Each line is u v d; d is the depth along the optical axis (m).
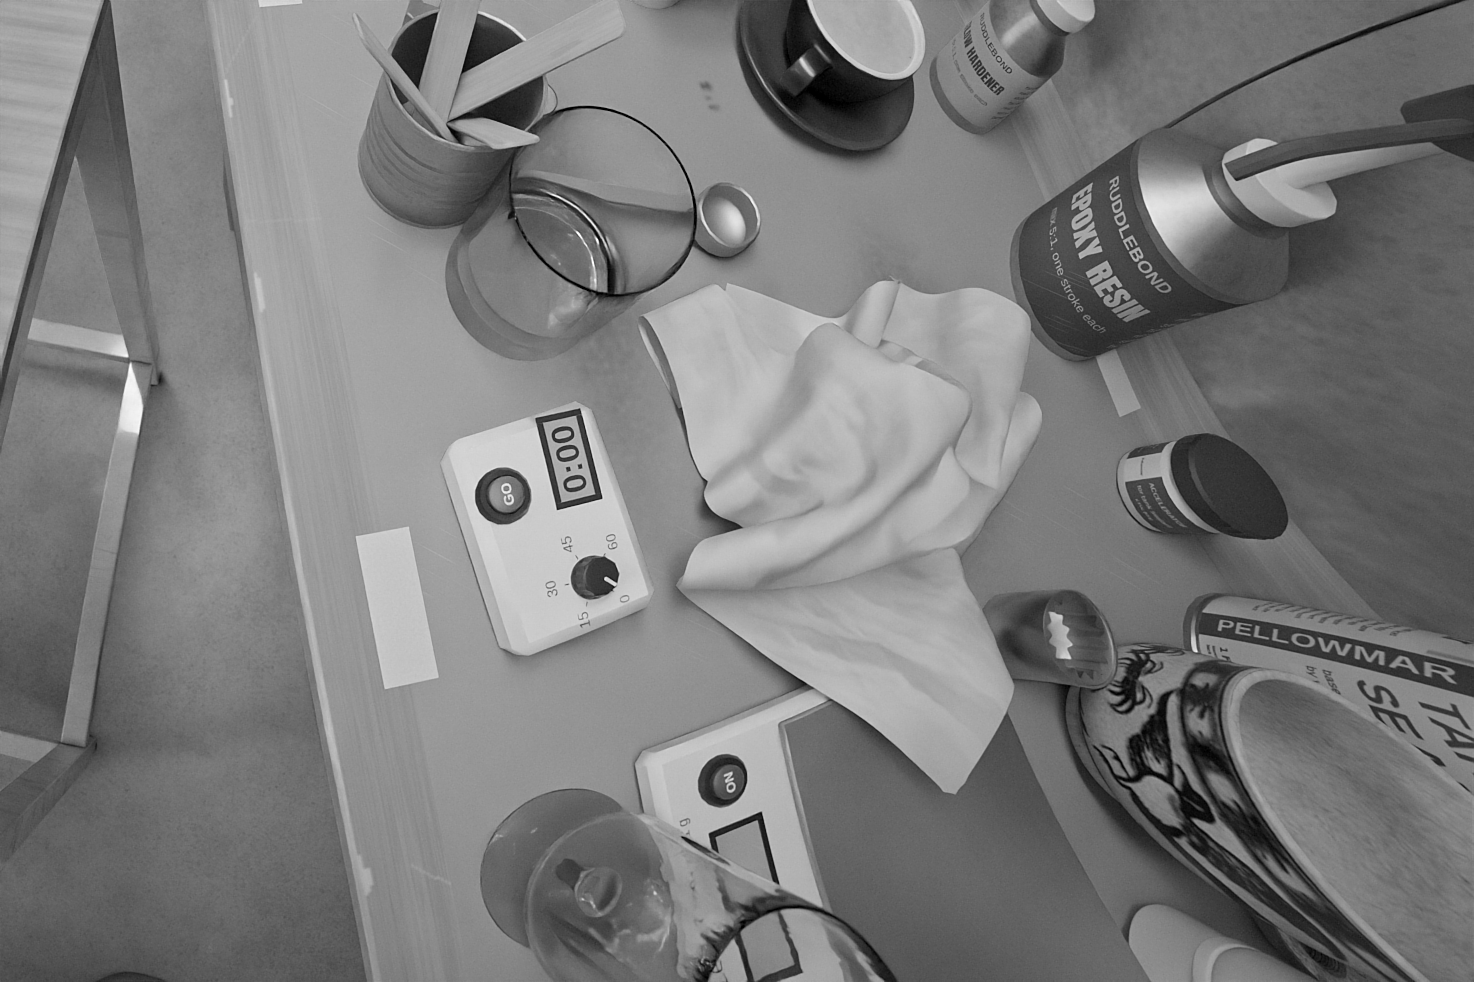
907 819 0.312
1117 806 0.346
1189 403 0.459
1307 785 0.331
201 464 1.248
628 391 0.439
